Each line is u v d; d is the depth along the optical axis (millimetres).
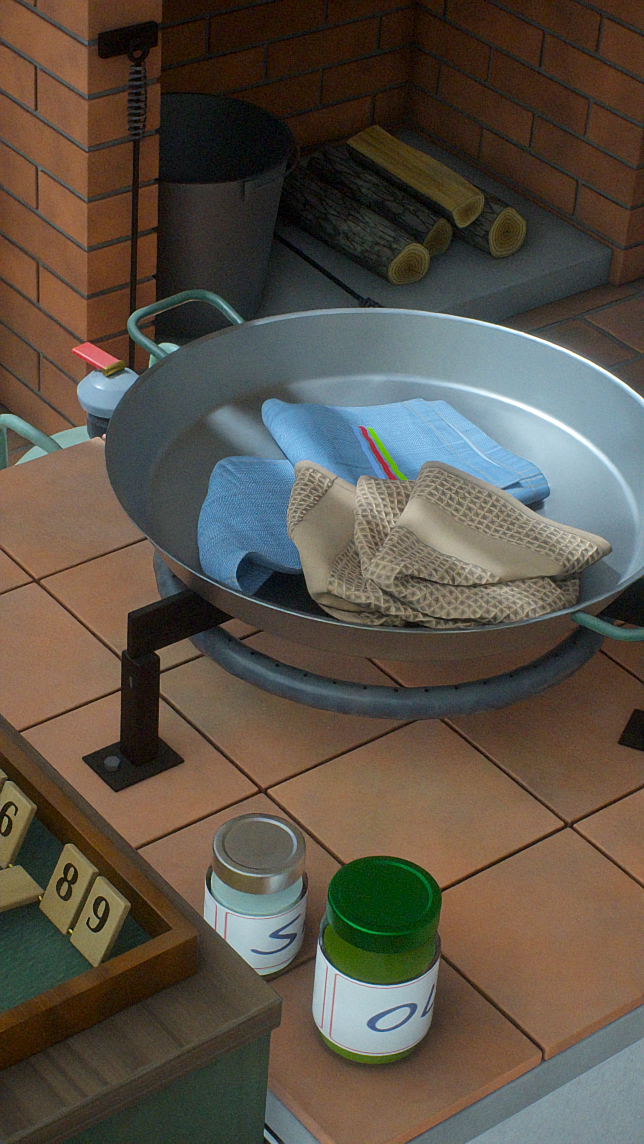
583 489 1762
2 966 1359
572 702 1773
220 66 3609
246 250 3255
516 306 3538
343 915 1404
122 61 2802
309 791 1672
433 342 1868
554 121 3637
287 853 1483
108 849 1408
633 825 1664
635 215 3575
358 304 3401
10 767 1472
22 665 1768
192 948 1360
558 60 3577
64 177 2901
